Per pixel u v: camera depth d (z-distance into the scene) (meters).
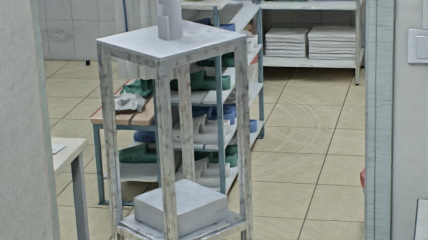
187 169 4.578
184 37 4.108
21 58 2.666
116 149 4.275
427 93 2.572
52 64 7.404
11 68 2.607
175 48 3.948
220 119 4.658
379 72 2.569
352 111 6.124
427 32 2.514
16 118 2.647
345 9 6.923
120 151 5.103
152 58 3.868
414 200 2.670
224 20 5.179
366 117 2.680
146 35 4.164
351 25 6.951
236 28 5.007
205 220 4.273
